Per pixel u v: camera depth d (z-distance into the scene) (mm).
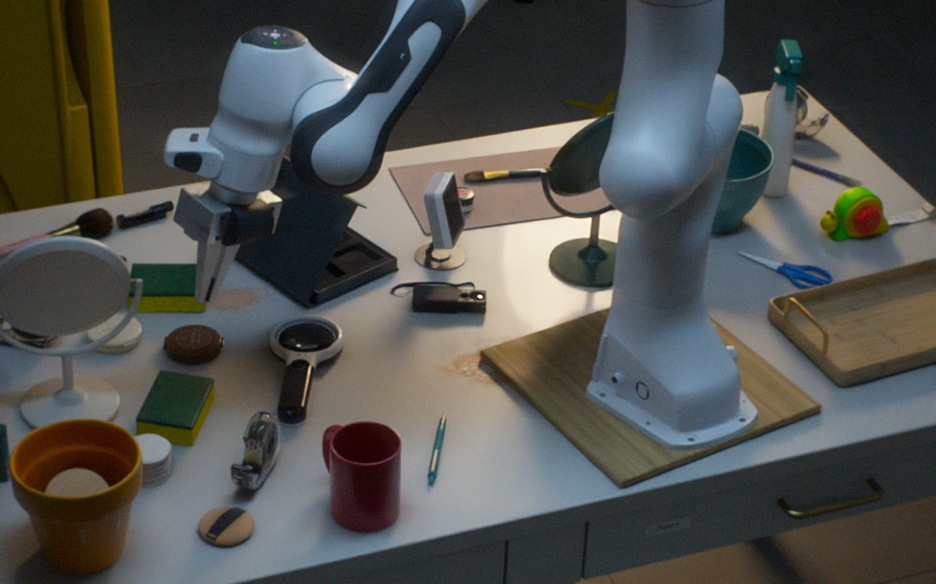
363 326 2718
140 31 5104
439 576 2427
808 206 3016
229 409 2557
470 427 2544
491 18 5236
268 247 2795
